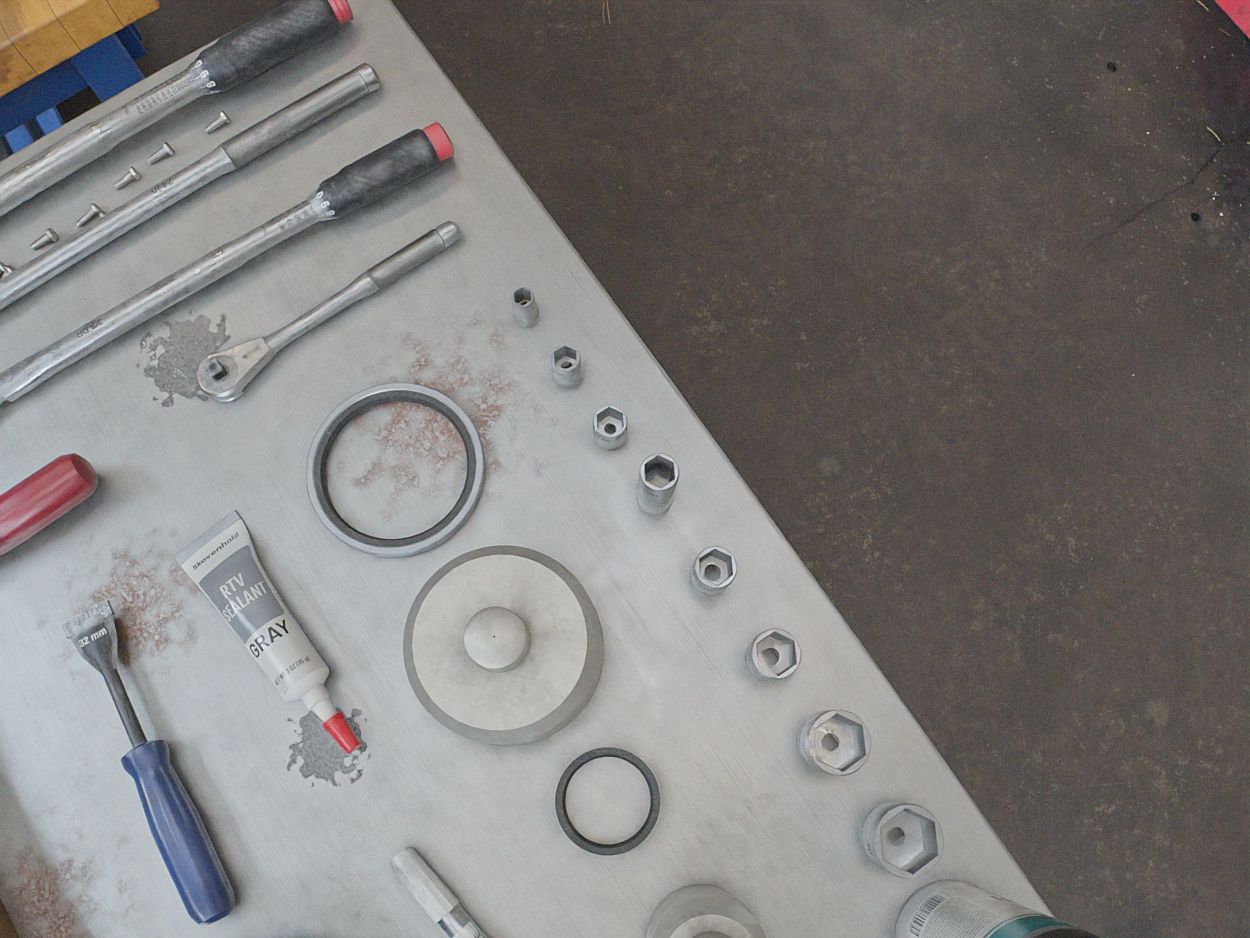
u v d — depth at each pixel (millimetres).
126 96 671
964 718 1398
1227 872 1338
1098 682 1414
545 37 1709
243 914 526
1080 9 1754
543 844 540
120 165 655
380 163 623
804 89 1687
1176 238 1622
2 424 602
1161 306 1585
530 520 591
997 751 1385
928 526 1475
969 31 1731
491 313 627
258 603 549
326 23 662
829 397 1530
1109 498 1492
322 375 614
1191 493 1496
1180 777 1376
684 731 558
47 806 539
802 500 1484
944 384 1539
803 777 552
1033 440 1516
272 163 656
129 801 542
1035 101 1692
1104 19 1749
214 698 559
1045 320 1573
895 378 1540
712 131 1659
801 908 532
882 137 1663
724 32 1718
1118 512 1486
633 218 1610
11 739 549
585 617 514
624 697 563
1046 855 1345
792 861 539
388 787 547
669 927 474
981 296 1583
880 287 1583
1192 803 1366
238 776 547
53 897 526
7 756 546
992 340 1561
